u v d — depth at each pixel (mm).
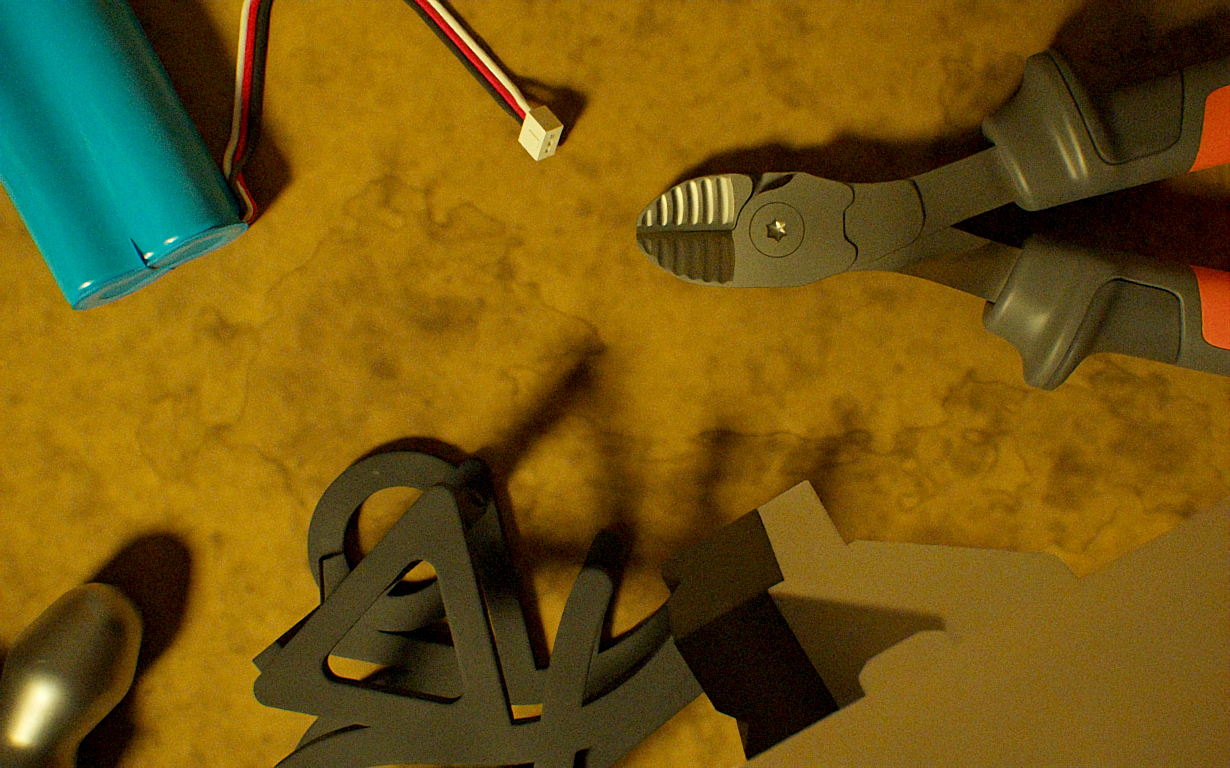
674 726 257
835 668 90
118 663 243
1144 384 251
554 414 254
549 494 255
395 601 253
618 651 253
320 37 251
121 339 256
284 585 257
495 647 224
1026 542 253
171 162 236
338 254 254
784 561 93
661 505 255
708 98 250
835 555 90
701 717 257
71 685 237
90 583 248
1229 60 229
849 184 238
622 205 252
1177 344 230
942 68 249
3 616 259
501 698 222
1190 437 251
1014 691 52
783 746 58
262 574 257
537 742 222
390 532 221
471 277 253
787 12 249
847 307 252
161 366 256
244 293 254
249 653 258
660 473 254
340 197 253
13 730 239
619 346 253
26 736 239
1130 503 252
